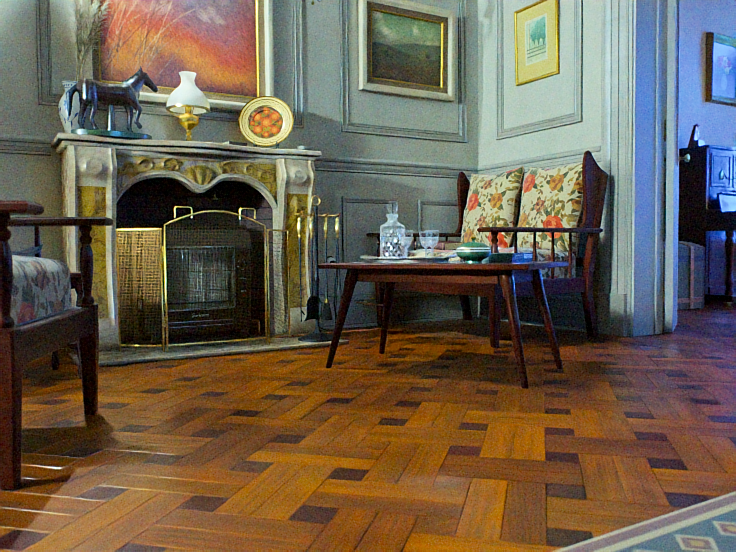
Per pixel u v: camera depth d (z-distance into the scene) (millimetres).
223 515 1250
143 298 3163
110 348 3218
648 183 3702
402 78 4407
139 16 3560
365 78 4218
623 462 1534
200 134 3761
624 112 3669
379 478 1444
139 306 3167
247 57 3868
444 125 4609
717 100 6075
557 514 1238
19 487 1408
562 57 4060
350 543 1125
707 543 1093
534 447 1657
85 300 2010
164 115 3644
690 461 1535
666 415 1957
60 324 1696
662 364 2807
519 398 2201
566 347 3316
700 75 6022
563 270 3612
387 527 1189
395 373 2668
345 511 1263
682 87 5898
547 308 2710
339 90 4192
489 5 4612
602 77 3769
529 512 1249
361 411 2046
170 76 3652
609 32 3720
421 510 1265
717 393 2241
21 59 3299
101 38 3468
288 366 2853
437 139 4562
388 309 3104
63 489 1394
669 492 1343
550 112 4159
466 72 4667
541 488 1373
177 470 1510
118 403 2184
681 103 5899
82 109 3200
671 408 2041
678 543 1094
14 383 1375
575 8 3944
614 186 3734
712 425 1841
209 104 3722
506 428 1836
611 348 3268
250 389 2387
